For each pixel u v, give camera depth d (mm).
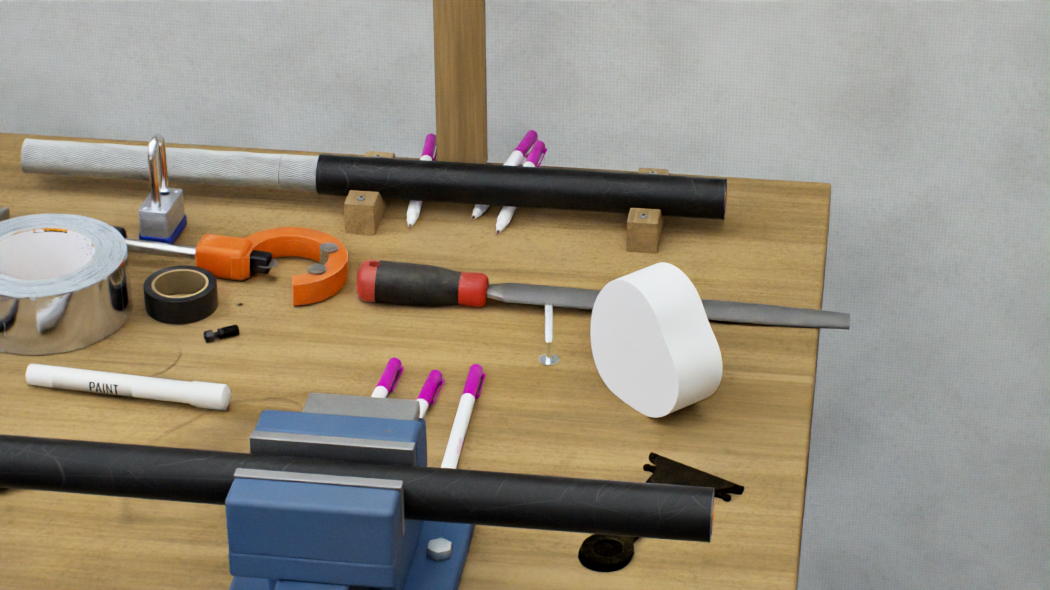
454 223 2082
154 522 1734
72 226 1978
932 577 2392
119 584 1676
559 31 2175
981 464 2325
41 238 1979
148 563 1695
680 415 1843
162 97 2257
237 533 1547
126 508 1748
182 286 1986
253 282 2003
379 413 1669
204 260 1998
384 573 1547
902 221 2217
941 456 2326
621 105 2200
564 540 1716
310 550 1546
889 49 2141
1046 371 2270
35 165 2113
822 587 2413
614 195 2053
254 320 1955
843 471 2348
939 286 2243
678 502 1544
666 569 1688
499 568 1690
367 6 2187
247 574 1561
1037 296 2235
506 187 2063
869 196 2210
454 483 1561
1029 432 2302
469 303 1960
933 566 2386
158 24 2223
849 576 2403
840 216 2223
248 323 1952
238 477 1559
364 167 2078
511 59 2193
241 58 2228
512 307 1970
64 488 1593
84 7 2224
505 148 2235
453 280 1957
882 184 2203
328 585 1558
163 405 1856
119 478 1583
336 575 1553
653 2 2150
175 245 2012
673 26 2158
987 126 2163
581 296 1957
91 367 1900
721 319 1944
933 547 2375
